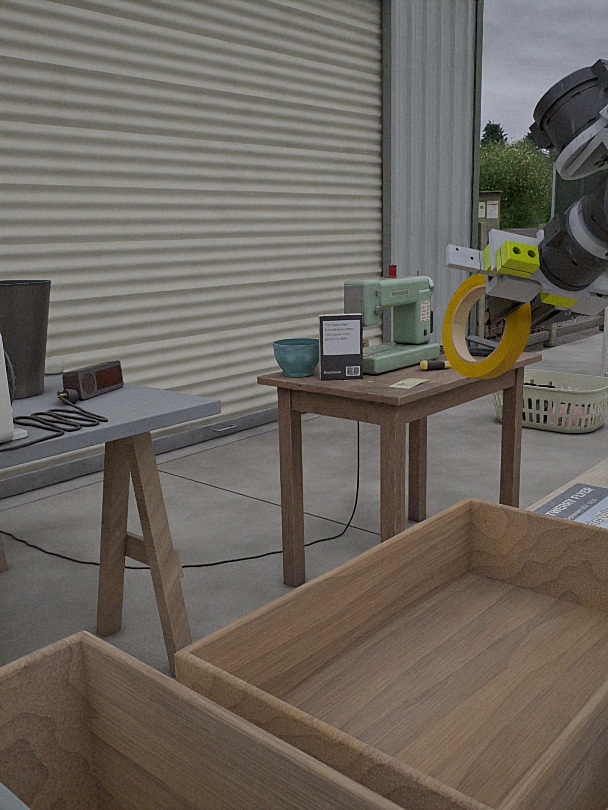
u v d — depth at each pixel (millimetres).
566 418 4616
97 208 3732
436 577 850
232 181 4360
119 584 2266
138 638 2281
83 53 3559
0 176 3351
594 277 651
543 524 832
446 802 427
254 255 4549
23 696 459
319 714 647
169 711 432
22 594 2582
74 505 3429
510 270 651
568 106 595
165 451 4219
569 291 667
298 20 4582
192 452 4219
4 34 3275
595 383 4659
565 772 470
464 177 5991
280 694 669
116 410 1840
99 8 3599
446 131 5751
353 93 5059
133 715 459
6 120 3342
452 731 621
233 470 3879
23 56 3348
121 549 2224
